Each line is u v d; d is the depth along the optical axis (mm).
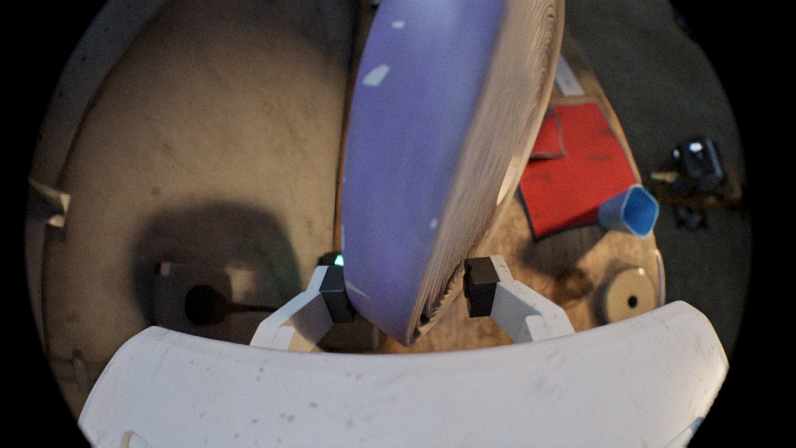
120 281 146
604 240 334
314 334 87
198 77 226
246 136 313
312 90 473
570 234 360
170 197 207
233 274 283
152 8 109
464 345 381
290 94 406
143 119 167
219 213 271
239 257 296
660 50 960
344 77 616
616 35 1158
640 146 1015
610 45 1174
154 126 181
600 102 376
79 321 95
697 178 516
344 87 614
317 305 86
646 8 1007
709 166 435
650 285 271
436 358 51
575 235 356
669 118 928
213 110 256
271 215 359
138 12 96
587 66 398
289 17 384
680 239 823
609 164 351
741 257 496
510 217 403
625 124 1073
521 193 398
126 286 152
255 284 317
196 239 237
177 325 163
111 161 138
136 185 168
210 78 244
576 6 1340
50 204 58
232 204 291
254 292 313
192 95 223
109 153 135
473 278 84
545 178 393
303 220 433
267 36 335
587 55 1240
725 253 608
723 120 621
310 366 52
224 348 57
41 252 54
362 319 394
